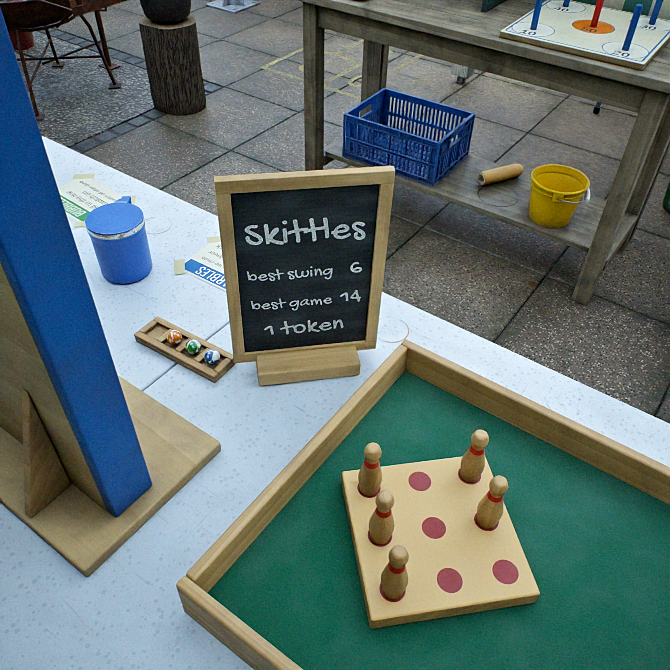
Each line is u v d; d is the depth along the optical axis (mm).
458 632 617
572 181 2159
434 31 1881
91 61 3588
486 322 2070
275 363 860
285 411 834
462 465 701
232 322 821
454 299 2151
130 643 621
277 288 801
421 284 2205
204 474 762
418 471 723
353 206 737
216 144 2913
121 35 3890
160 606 647
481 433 669
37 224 460
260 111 3165
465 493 703
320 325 858
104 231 944
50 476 692
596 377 1903
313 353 876
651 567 668
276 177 691
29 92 2995
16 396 655
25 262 465
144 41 2927
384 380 813
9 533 702
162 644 621
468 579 632
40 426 648
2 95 400
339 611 629
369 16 1977
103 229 946
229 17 4164
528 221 2176
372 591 622
